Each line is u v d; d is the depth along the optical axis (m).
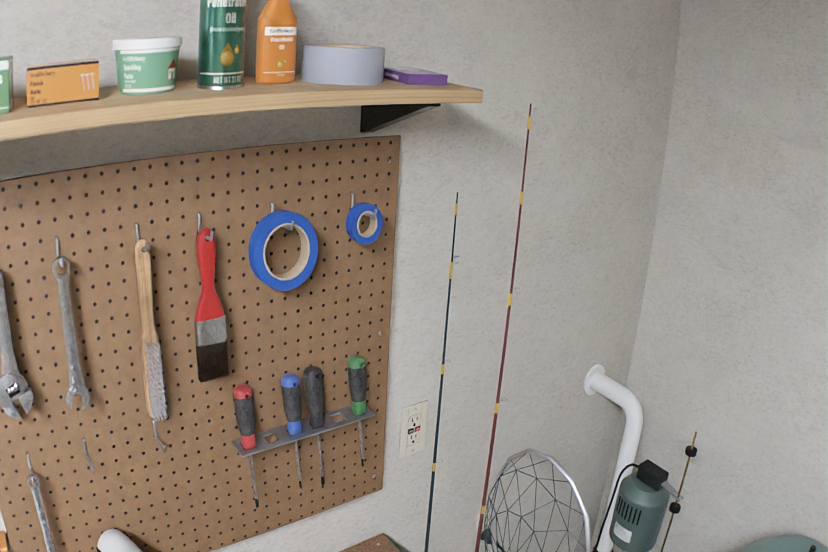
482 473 1.666
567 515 2.013
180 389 1.059
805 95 1.376
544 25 1.338
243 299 1.086
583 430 1.904
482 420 1.598
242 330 1.102
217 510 1.175
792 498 1.543
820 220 1.401
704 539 1.796
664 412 1.875
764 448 1.606
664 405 1.872
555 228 1.549
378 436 1.369
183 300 1.018
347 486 1.359
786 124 1.434
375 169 1.168
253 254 1.012
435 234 1.330
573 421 1.853
